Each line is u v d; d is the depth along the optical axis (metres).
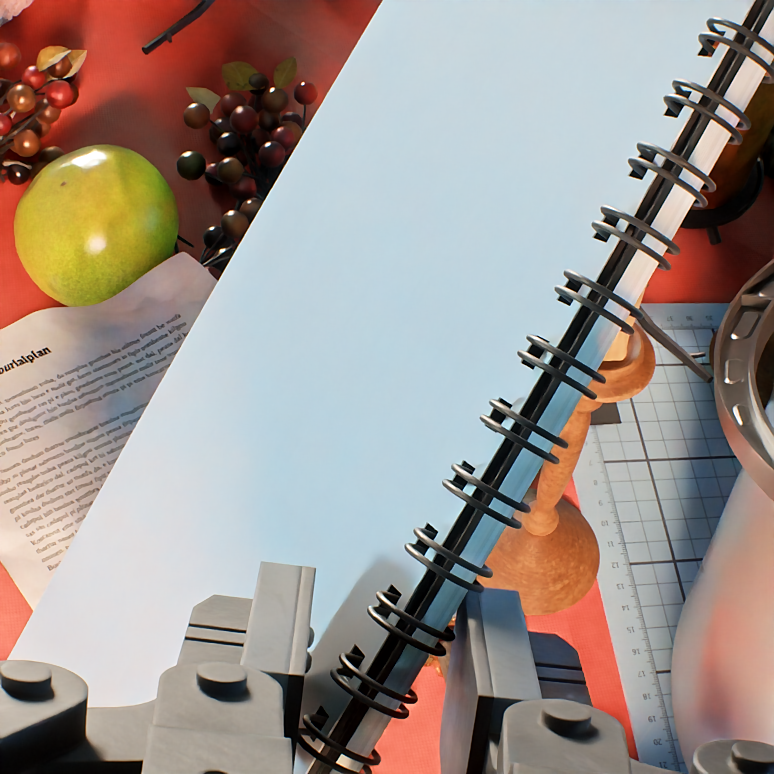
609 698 0.668
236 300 0.305
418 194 0.255
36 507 0.673
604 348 0.195
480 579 0.685
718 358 0.529
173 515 0.279
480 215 0.232
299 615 0.188
